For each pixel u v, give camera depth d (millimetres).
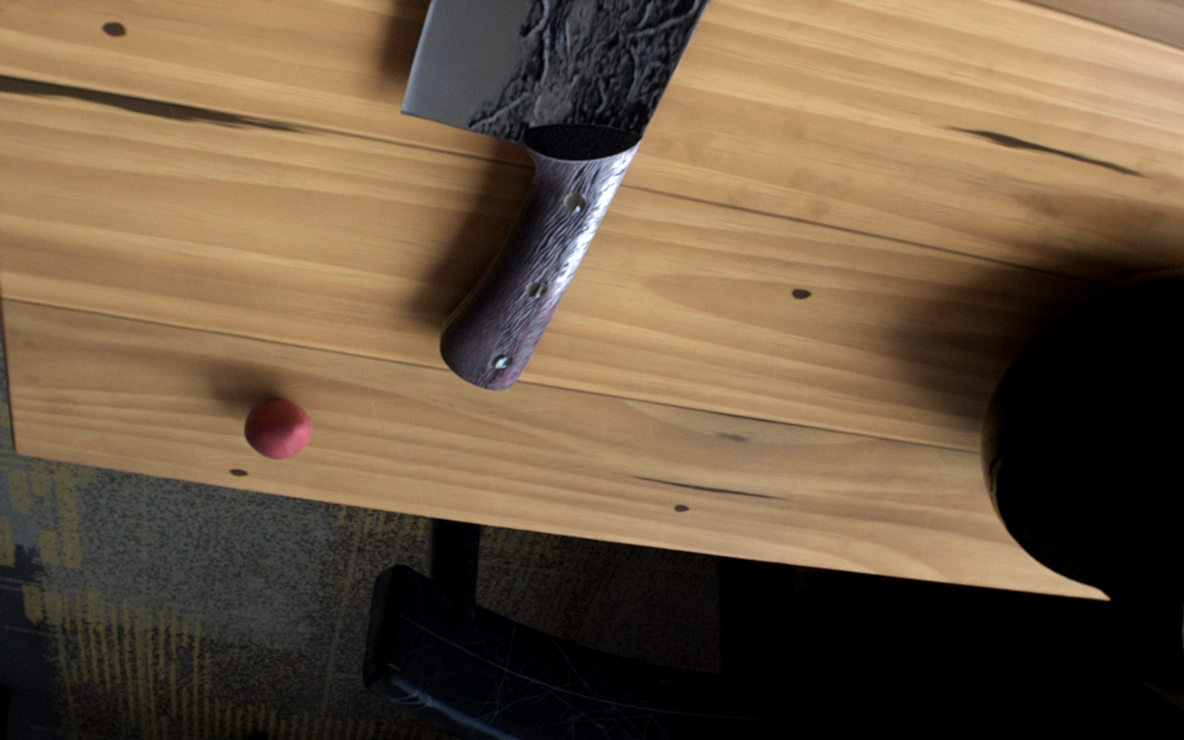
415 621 630
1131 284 408
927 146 392
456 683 635
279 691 2035
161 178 389
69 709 2073
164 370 450
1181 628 362
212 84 366
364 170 391
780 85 374
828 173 399
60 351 441
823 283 432
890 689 761
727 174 398
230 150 383
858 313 443
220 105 371
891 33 362
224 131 378
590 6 341
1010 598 1344
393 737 2155
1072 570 434
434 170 392
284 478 495
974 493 519
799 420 482
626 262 422
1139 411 388
